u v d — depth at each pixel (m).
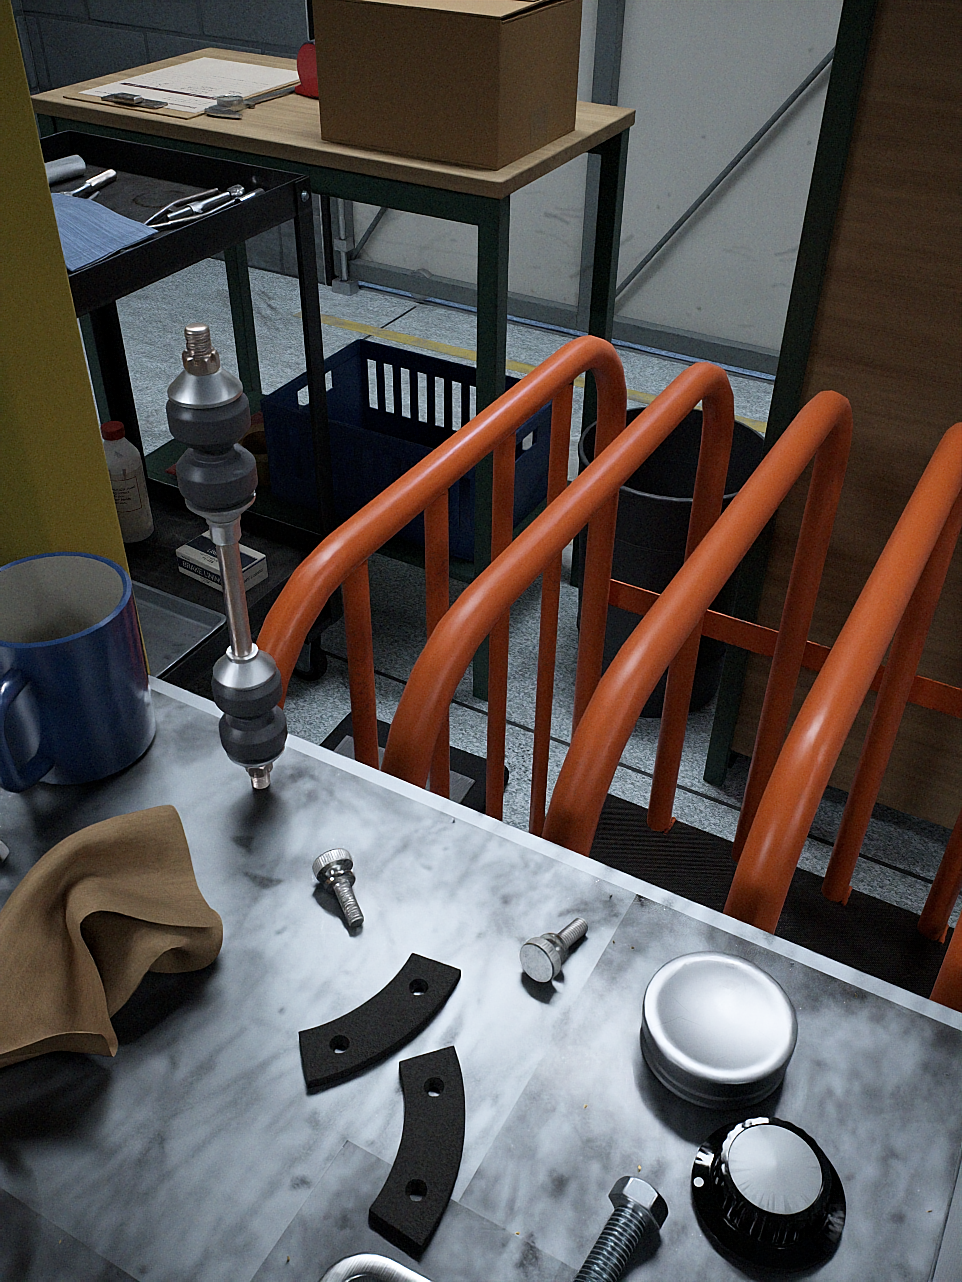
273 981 0.513
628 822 1.673
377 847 0.576
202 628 1.666
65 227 1.335
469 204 1.427
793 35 2.426
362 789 0.607
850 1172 0.448
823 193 1.217
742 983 0.488
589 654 1.543
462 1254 0.422
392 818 0.591
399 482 0.960
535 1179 0.444
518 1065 0.482
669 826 1.661
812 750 0.720
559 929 0.537
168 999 0.505
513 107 1.400
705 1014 0.475
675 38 2.543
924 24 1.108
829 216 1.226
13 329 0.626
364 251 3.245
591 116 1.623
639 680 0.773
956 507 1.186
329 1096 0.470
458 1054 0.486
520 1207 0.435
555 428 1.213
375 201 1.491
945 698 1.350
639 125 2.683
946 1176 0.447
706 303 2.833
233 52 1.921
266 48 2.999
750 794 1.536
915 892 1.585
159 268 1.283
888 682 1.339
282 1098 0.469
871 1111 0.468
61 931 0.503
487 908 0.547
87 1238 0.424
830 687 0.758
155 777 0.612
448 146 1.427
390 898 0.551
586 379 1.898
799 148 2.538
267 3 2.928
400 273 3.179
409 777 0.807
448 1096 0.465
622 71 2.636
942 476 0.977
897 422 1.328
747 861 0.711
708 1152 0.448
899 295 1.252
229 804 0.598
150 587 1.698
